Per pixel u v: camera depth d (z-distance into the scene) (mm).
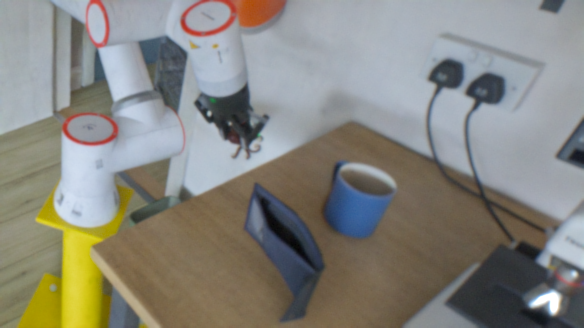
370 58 1031
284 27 1188
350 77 1080
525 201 867
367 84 1052
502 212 848
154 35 794
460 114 916
